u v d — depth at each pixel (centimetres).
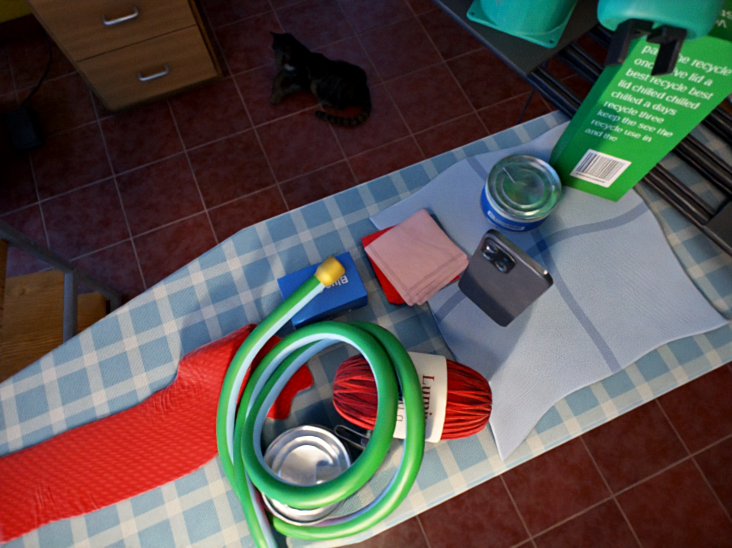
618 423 132.5
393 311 53.1
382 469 47.4
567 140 52.9
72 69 177.3
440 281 53.1
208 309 53.3
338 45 180.9
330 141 165.7
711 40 36.9
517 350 51.5
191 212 156.1
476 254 44.3
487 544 122.2
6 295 119.5
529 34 63.1
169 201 157.6
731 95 64.7
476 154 60.3
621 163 51.6
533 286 40.3
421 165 59.8
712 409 133.7
